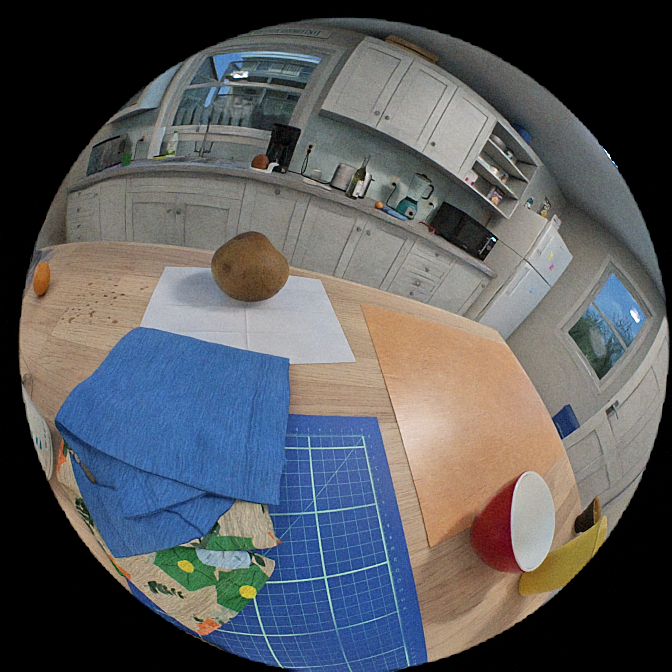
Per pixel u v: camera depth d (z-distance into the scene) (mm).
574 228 1602
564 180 1203
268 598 77
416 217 1868
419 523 151
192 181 915
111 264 197
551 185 1481
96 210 704
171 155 975
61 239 806
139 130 666
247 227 1220
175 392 134
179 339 165
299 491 140
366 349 279
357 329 301
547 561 91
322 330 271
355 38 496
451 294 1899
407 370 280
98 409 84
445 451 213
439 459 203
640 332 827
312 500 139
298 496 137
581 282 1628
